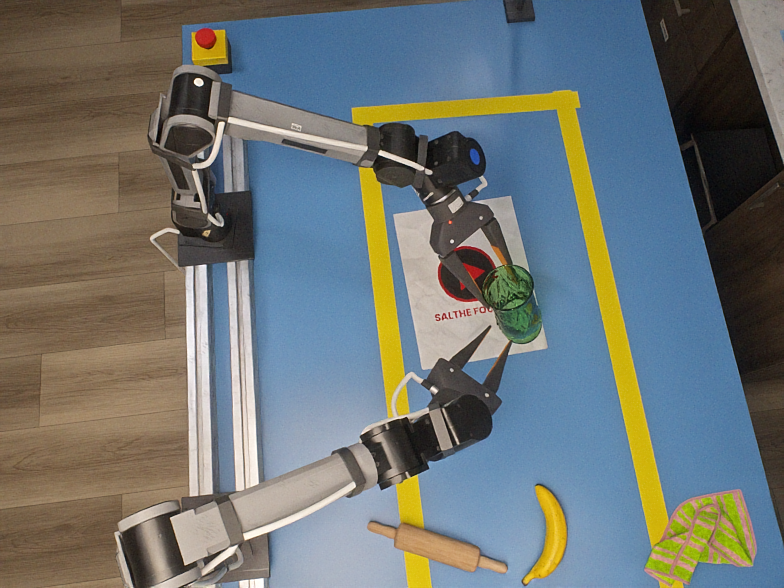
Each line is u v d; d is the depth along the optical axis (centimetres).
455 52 135.6
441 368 90.1
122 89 228.4
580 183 127.2
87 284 207.4
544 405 114.6
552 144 129.6
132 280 208.0
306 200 125.5
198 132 78.5
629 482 110.9
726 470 111.7
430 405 82.5
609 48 136.4
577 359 117.0
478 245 123.1
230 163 123.1
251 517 67.0
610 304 120.1
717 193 197.5
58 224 213.3
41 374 198.9
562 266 122.2
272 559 106.7
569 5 139.5
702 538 105.7
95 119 224.8
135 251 210.9
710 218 216.7
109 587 181.8
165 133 79.2
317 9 239.2
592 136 130.3
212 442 108.5
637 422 113.9
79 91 227.9
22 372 199.0
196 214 100.9
